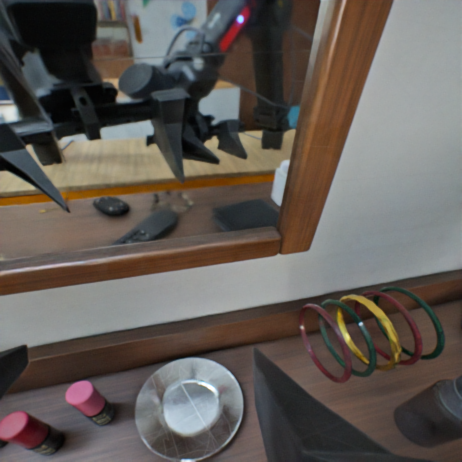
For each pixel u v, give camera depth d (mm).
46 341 236
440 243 272
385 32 128
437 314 333
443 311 337
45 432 200
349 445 56
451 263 308
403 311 334
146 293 221
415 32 131
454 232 264
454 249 287
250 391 259
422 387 264
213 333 261
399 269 290
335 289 288
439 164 196
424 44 135
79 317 223
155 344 251
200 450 214
